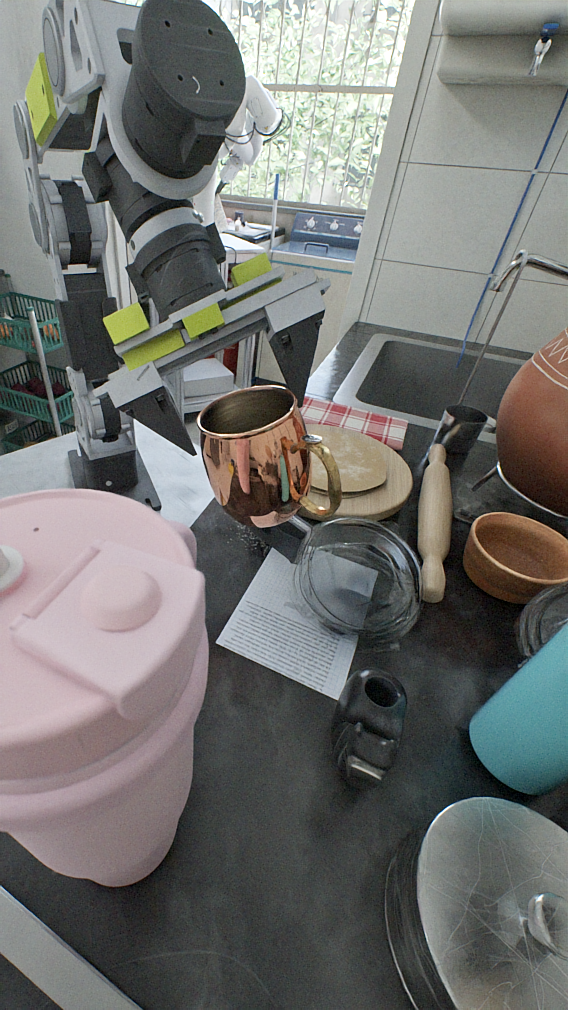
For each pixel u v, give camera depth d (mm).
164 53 216
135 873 250
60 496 162
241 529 548
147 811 169
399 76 929
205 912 273
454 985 210
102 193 307
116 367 598
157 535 150
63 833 147
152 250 303
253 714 370
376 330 1200
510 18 695
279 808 319
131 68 233
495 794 333
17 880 280
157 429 351
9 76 1271
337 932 270
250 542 531
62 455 802
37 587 130
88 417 606
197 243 307
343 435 658
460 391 1144
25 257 1619
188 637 118
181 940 263
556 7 668
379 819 317
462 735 366
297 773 337
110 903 274
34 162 437
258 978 253
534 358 511
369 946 266
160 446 843
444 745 359
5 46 1229
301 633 434
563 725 272
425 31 877
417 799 328
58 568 136
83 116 316
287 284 316
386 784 335
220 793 324
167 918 270
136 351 333
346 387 893
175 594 121
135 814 161
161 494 729
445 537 496
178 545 144
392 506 543
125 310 315
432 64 904
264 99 1609
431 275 1118
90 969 232
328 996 249
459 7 707
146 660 105
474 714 363
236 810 316
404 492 566
